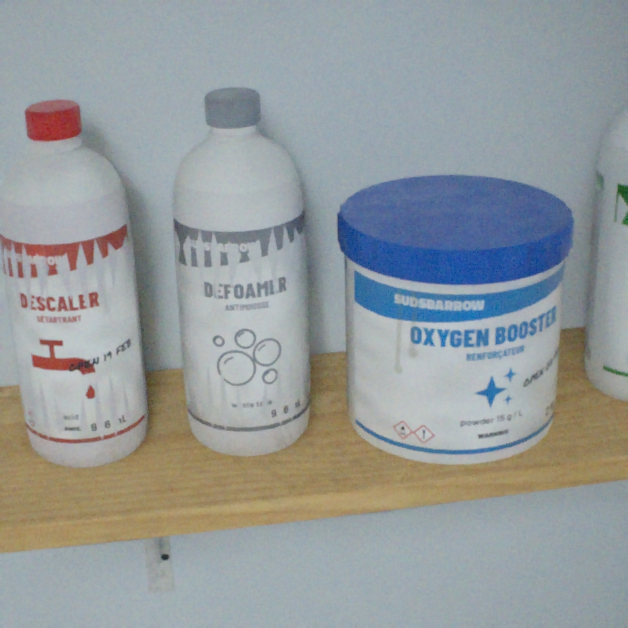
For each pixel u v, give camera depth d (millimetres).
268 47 849
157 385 918
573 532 1064
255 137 755
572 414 846
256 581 1040
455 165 904
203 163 746
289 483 785
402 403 787
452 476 782
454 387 768
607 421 835
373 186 841
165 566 1016
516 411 784
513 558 1067
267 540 1024
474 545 1055
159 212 890
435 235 751
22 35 823
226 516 769
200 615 1048
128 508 768
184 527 769
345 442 829
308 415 835
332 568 1045
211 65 849
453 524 1042
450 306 745
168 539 1005
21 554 999
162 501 773
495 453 791
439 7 852
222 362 784
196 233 754
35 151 747
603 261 828
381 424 805
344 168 894
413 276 743
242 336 773
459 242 738
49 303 757
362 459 807
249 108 740
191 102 859
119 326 779
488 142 900
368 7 846
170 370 939
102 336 773
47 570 1009
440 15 854
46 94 843
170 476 800
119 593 1028
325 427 848
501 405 777
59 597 1022
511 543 1060
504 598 1085
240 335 773
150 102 855
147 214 890
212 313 771
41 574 1010
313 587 1051
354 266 785
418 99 879
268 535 1022
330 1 840
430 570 1060
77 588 1020
